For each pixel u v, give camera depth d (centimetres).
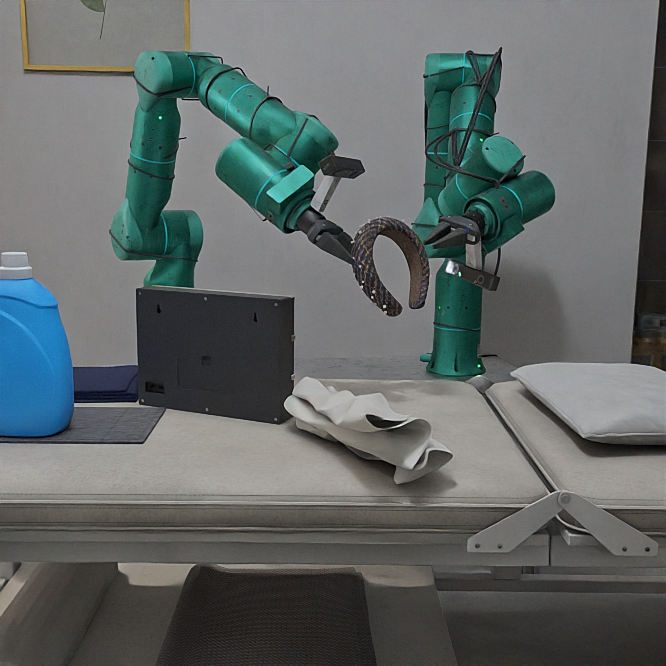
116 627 169.1
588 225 282.4
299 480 129.6
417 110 275.8
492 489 128.3
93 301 285.9
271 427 153.4
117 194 279.9
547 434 153.8
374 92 274.7
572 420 146.2
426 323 287.7
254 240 282.7
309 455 138.8
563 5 270.5
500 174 185.0
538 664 197.3
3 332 141.3
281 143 177.0
